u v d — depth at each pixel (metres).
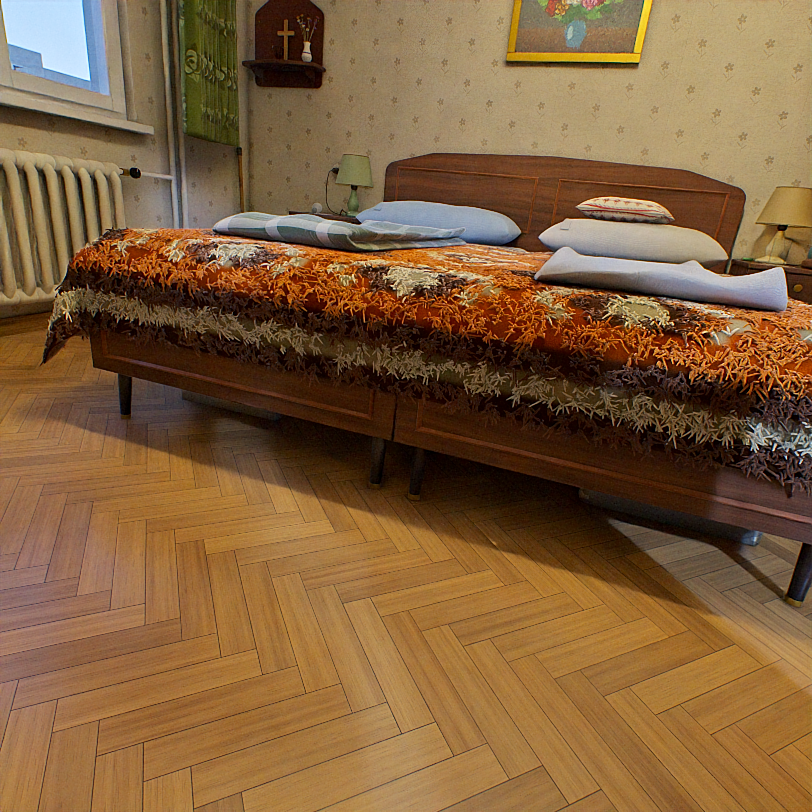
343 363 1.112
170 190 2.731
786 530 0.924
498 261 1.582
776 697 0.786
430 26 2.669
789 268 2.133
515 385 1.000
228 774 0.606
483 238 2.335
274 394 1.221
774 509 0.920
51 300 2.155
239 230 1.390
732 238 2.450
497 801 0.607
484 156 2.716
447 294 1.035
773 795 0.645
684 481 0.960
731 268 2.484
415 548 1.045
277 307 1.127
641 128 2.489
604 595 0.967
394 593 0.917
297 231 1.332
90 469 1.207
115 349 1.361
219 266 1.181
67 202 2.114
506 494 1.287
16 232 1.952
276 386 1.216
